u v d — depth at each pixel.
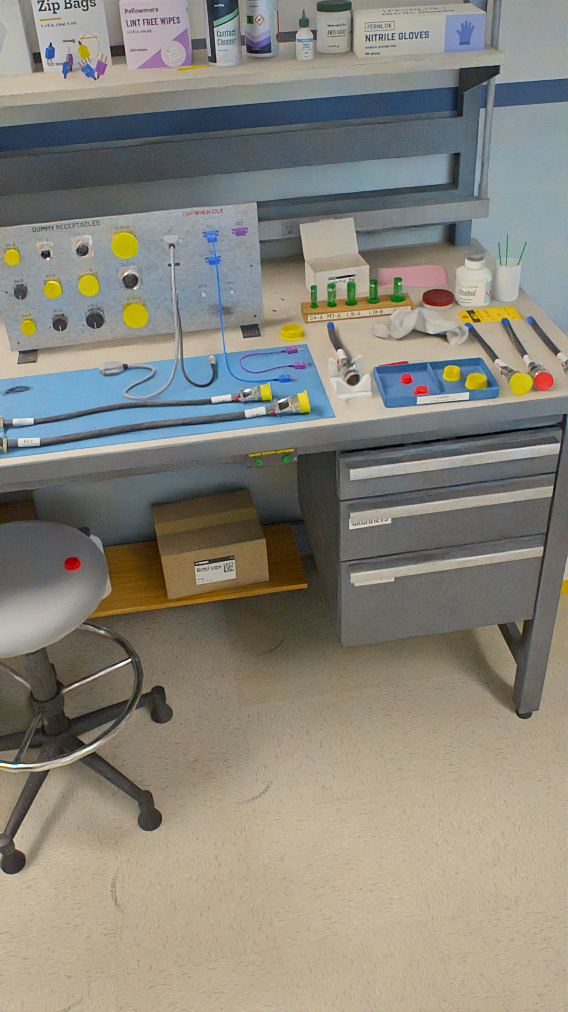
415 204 2.020
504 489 1.686
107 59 1.730
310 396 1.593
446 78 1.946
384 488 1.659
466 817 1.929
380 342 1.751
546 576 1.854
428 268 2.021
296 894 1.805
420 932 1.730
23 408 1.606
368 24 1.655
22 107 1.848
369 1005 1.625
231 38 1.654
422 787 1.995
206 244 1.702
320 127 1.966
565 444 1.660
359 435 1.541
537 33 1.920
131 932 1.756
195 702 2.220
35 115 1.861
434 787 1.993
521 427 1.649
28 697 2.257
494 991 1.634
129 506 2.476
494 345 1.721
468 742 2.087
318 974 1.674
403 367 1.634
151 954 1.719
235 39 1.660
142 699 2.108
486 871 1.826
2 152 1.893
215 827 1.937
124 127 1.903
